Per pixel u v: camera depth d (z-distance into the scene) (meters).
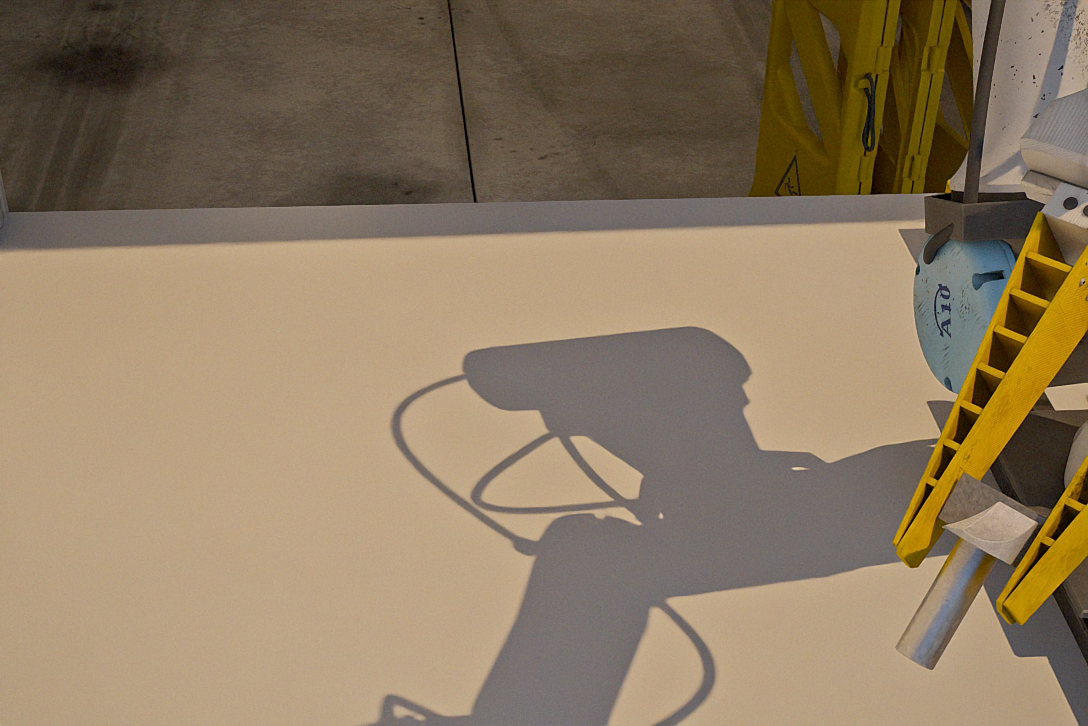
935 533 0.479
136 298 1.166
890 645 0.884
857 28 2.091
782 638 0.886
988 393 0.492
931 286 0.816
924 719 0.838
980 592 0.921
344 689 0.848
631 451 1.025
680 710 0.840
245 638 0.878
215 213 1.274
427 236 1.250
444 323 1.146
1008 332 0.480
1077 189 0.488
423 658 0.868
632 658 0.871
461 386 1.082
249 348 1.115
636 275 1.207
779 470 1.012
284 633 0.882
